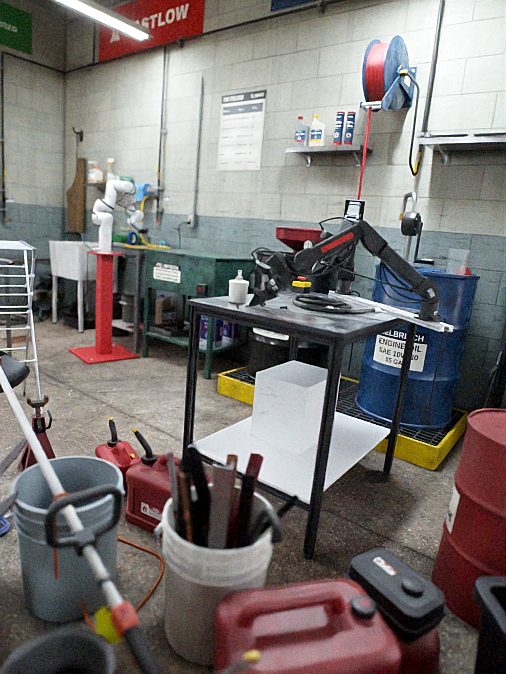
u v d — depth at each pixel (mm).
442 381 2406
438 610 1147
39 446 1285
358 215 1811
